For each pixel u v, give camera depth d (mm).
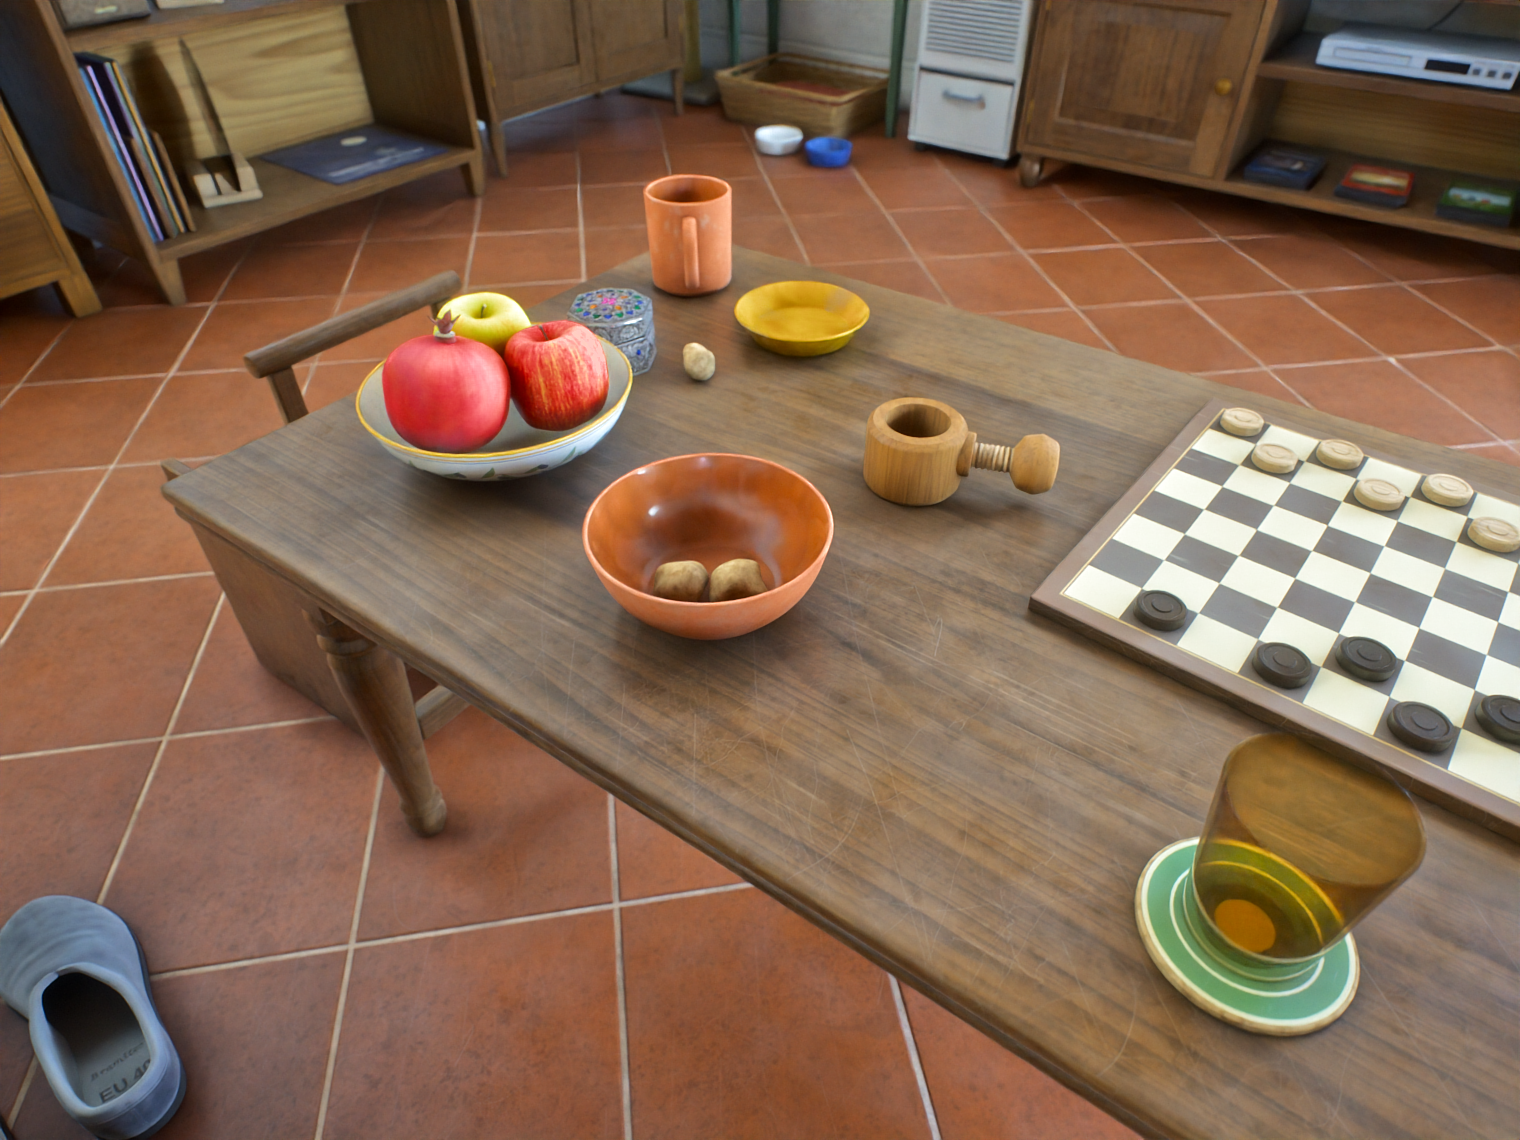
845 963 895
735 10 2915
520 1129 785
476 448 675
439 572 628
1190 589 602
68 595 1277
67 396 1670
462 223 2303
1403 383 1740
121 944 863
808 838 475
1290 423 754
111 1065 808
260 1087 808
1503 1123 378
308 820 1010
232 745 1086
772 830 478
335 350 1807
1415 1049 400
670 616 526
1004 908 447
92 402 1655
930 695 548
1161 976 422
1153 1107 382
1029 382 825
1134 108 2262
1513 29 2163
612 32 2655
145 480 1480
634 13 2694
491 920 925
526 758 1074
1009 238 2261
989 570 633
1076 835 477
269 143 2346
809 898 454
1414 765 497
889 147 2779
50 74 1702
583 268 2110
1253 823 437
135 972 854
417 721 906
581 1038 840
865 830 479
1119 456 738
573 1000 866
